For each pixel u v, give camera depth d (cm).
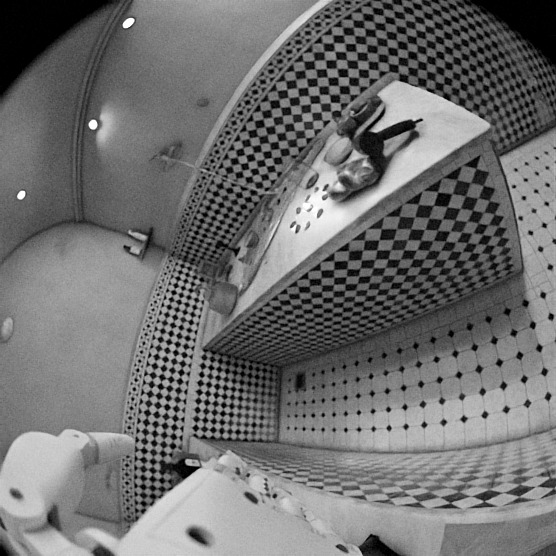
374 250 71.9
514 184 68.2
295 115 84.1
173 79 58.1
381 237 66.0
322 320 122.2
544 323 54.8
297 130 92.3
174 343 162.7
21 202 62.8
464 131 30.9
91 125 63.7
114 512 84.8
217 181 121.8
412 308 106.1
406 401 106.5
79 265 127.8
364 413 126.1
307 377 180.3
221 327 138.9
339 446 132.1
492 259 65.7
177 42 36.7
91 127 65.1
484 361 77.7
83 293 126.4
